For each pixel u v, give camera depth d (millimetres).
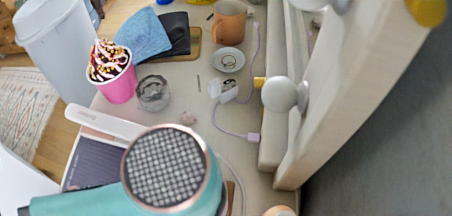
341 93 142
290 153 275
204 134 429
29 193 707
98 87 403
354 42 120
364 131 222
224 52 537
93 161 386
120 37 517
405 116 148
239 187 373
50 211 148
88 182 360
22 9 770
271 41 511
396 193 140
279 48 498
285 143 371
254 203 357
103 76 386
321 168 346
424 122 120
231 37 537
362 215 185
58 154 1152
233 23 501
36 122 1270
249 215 346
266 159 355
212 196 162
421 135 122
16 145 1142
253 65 528
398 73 113
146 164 159
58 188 952
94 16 1735
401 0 75
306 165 253
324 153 220
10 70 1629
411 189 121
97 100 470
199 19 632
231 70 492
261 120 436
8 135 1181
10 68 1649
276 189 360
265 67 494
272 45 503
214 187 161
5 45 1591
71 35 944
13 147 1129
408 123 142
